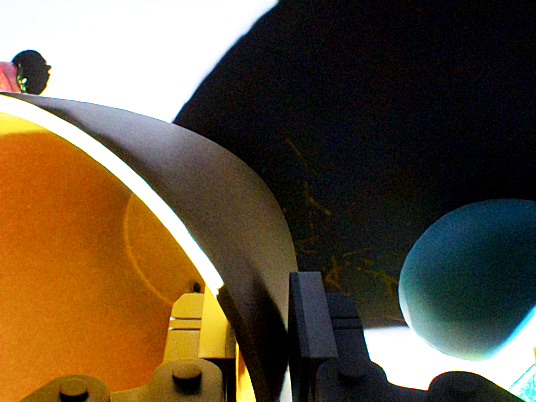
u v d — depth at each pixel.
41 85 0.307
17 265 0.254
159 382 0.108
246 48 0.276
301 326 0.128
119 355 0.274
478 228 0.220
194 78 0.285
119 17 0.289
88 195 0.277
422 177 0.268
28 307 0.257
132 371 0.270
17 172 0.232
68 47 0.299
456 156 0.262
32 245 0.260
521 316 0.210
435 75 0.257
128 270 0.303
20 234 0.253
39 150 0.229
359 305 0.287
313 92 0.273
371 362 0.114
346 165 0.275
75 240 0.280
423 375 0.285
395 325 0.284
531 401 0.250
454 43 0.253
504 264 0.210
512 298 0.209
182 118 0.291
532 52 0.244
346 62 0.266
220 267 0.128
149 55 0.289
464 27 0.250
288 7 0.268
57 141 0.230
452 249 0.220
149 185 0.125
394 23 0.257
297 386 0.126
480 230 0.219
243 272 0.139
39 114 0.129
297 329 0.127
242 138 0.285
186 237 0.125
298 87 0.274
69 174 0.258
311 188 0.282
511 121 0.253
